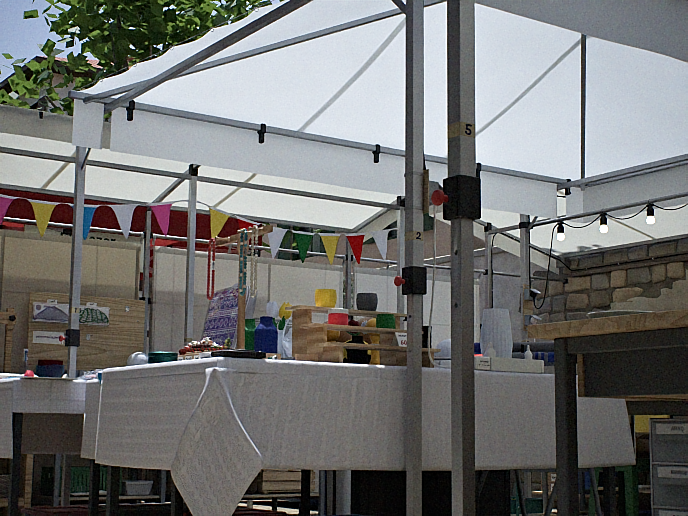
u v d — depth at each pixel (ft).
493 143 21.472
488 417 11.697
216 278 26.929
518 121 20.880
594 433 12.506
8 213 25.071
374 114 19.799
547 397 12.181
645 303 30.596
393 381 11.088
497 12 17.912
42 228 22.446
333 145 20.334
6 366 23.313
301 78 18.431
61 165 23.823
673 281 29.965
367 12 17.186
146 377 11.192
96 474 14.414
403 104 19.660
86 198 25.323
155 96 18.213
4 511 22.936
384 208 27.945
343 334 16.253
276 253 27.888
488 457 11.634
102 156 23.713
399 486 16.248
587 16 12.615
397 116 19.989
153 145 18.361
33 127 21.587
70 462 17.997
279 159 19.670
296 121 19.595
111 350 24.926
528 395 12.035
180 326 26.270
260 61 17.888
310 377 10.571
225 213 24.762
